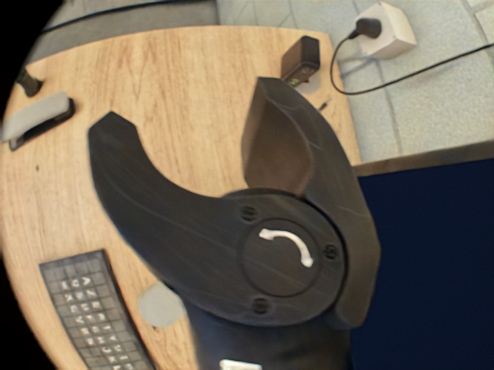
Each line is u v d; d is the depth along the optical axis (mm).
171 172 358
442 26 278
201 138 380
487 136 272
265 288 73
